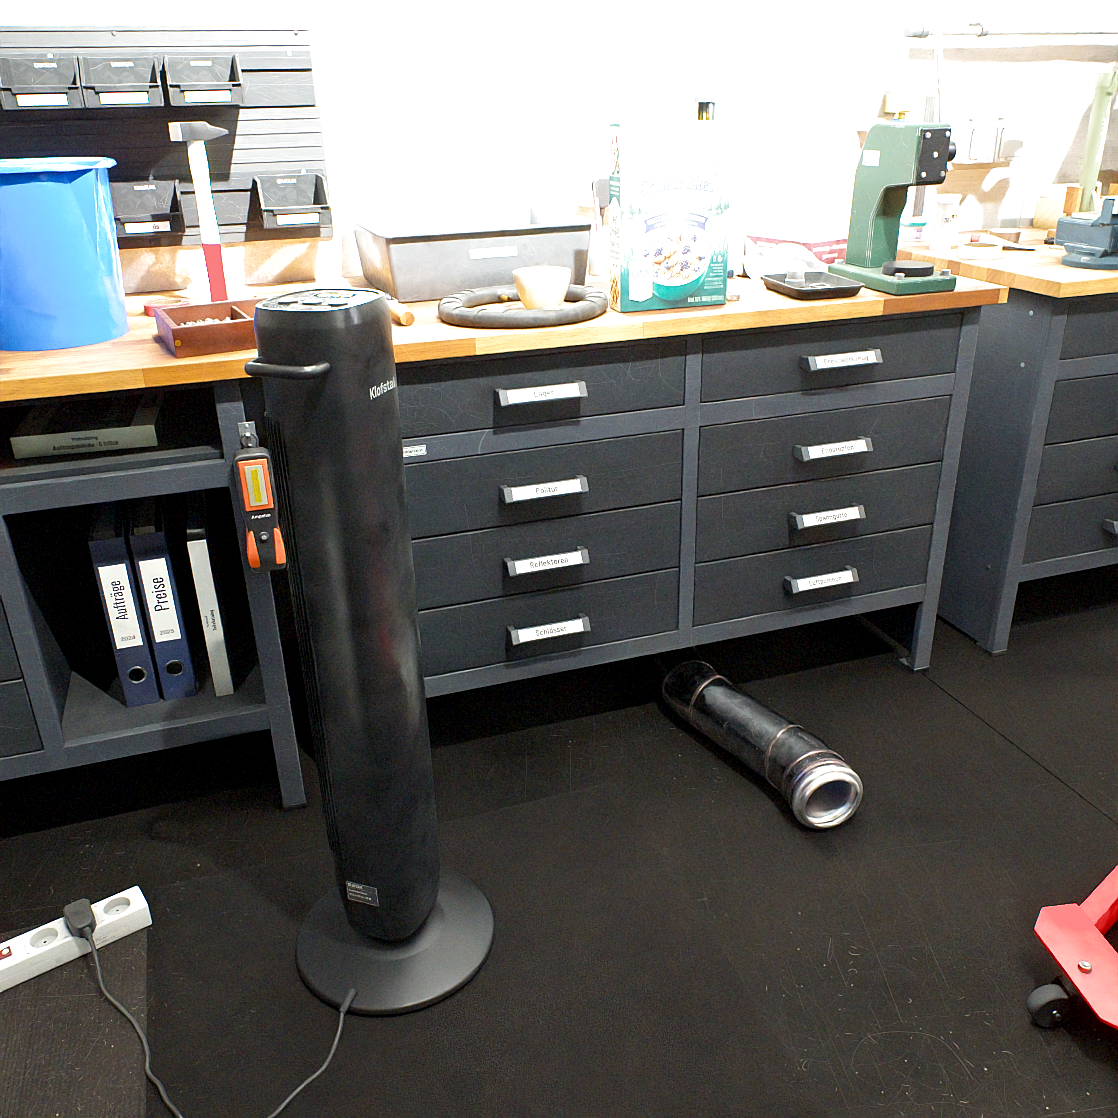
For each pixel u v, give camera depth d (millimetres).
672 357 1759
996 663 2281
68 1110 1309
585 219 1954
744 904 1621
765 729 1863
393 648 1296
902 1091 1313
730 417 1843
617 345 1717
